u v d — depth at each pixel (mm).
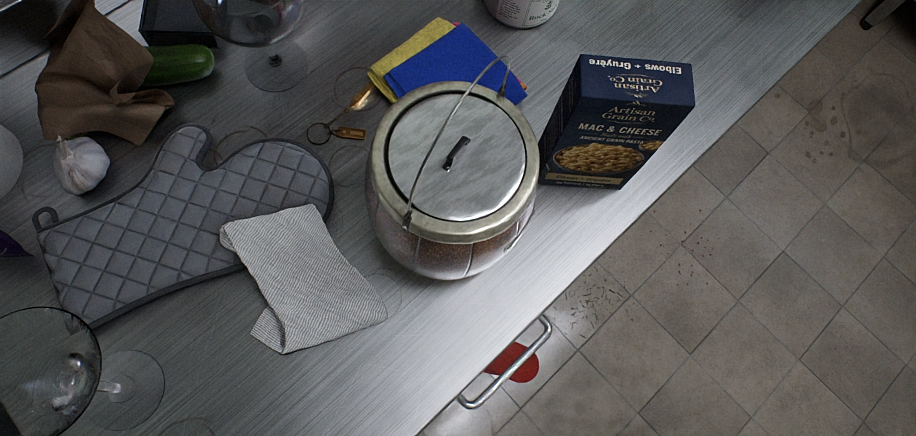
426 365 664
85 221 655
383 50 786
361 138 740
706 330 1591
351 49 783
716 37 839
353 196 719
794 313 1627
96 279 636
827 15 869
